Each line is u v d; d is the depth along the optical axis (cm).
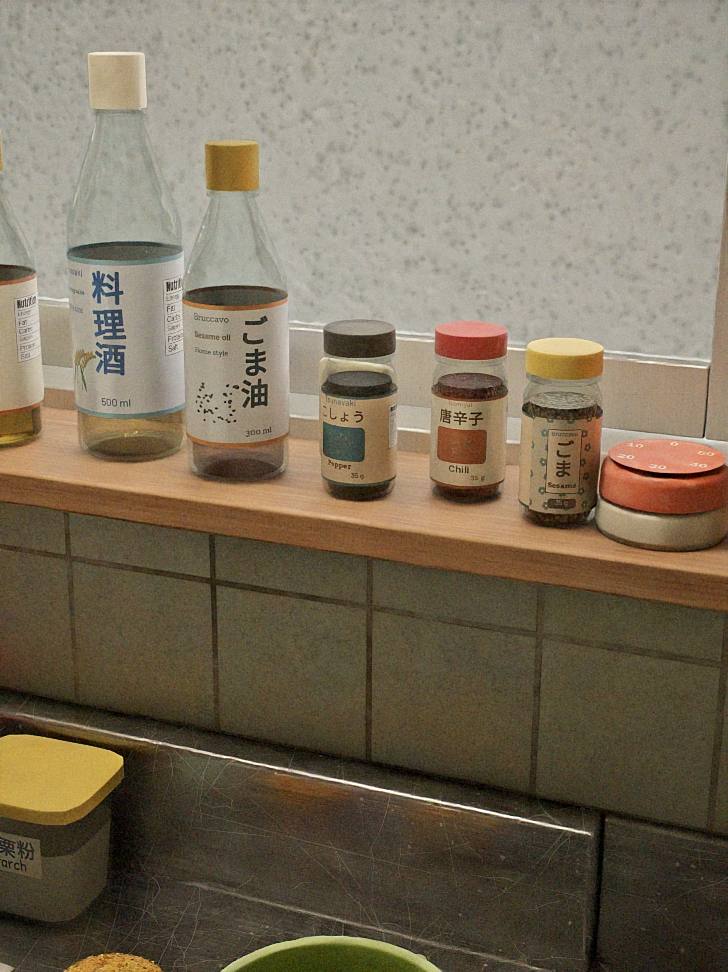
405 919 88.5
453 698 85.8
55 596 94.5
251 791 90.0
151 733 92.8
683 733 81.0
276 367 85.6
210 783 90.9
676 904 83.4
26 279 91.0
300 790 88.6
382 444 83.3
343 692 88.5
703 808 81.9
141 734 92.6
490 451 83.0
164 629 92.0
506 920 85.8
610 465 78.4
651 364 90.0
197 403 85.9
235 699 91.6
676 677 80.2
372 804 86.9
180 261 89.2
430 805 85.5
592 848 82.5
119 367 88.5
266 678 90.3
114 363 88.5
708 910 82.8
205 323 84.0
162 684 93.4
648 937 84.7
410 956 68.3
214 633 90.7
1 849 88.2
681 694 80.4
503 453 83.9
